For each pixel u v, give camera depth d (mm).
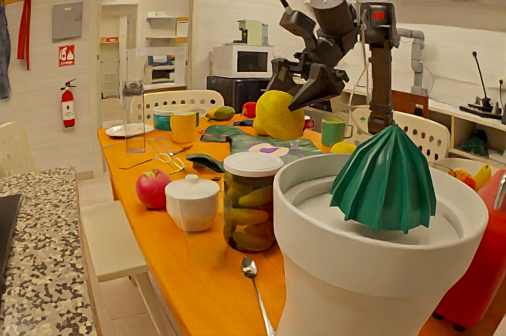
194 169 814
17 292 134
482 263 251
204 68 2944
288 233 184
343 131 1037
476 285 256
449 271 143
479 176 571
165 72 5430
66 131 2417
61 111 2345
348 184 207
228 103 2528
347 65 3211
